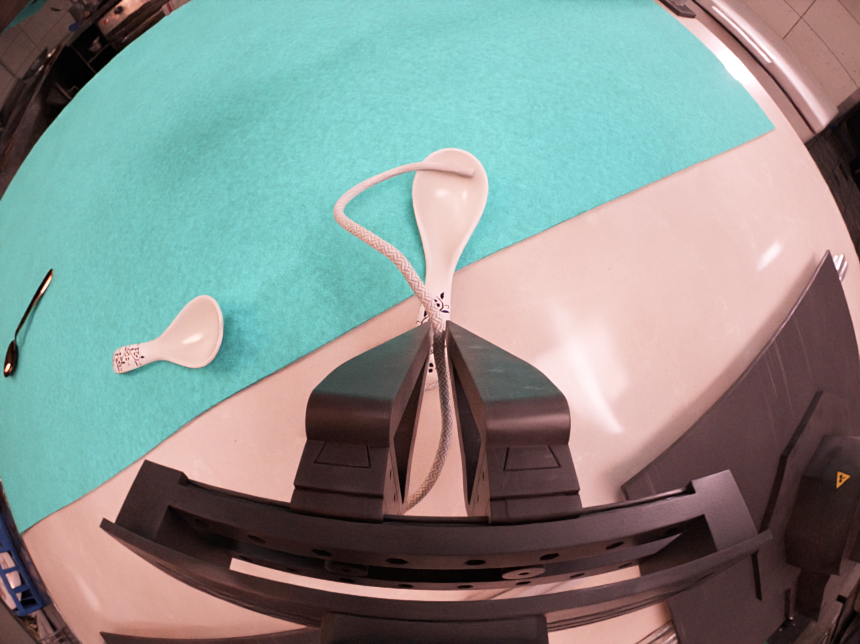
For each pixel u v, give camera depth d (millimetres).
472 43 239
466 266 208
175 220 209
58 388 183
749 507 157
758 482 160
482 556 53
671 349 202
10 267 203
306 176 213
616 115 228
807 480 142
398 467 101
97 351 191
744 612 138
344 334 201
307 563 68
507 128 222
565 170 217
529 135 221
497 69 233
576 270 209
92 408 183
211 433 189
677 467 164
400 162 215
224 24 255
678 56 254
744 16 443
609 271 209
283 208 210
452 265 197
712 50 272
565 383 198
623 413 195
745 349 203
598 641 165
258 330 197
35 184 225
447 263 198
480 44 239
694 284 210
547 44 242
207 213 209
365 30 242
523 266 209
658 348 202
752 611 137
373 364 92
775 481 158
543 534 56
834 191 1365
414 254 205
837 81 359
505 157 217
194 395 189
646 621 167
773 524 145
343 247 205
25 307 195
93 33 655
